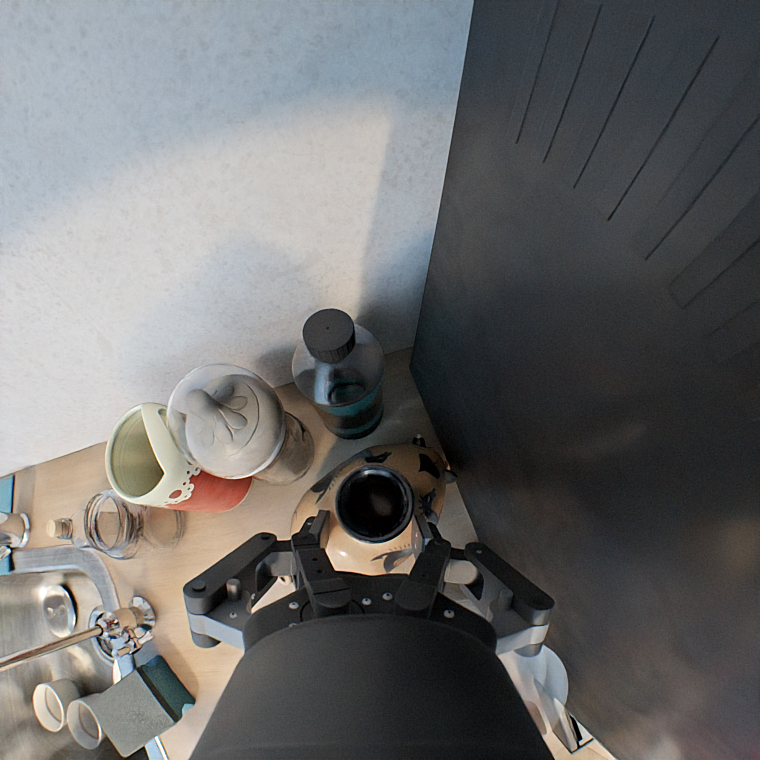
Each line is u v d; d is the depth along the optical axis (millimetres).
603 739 70
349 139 114
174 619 183
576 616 100
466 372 168
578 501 93
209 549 222
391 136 119
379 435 284
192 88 67
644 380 57
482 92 72
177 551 216
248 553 101
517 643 70
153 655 160
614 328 63
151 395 227
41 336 115
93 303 123
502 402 136
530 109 59
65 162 60
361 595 86
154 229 111
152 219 106
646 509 61
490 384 143
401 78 92
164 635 173
